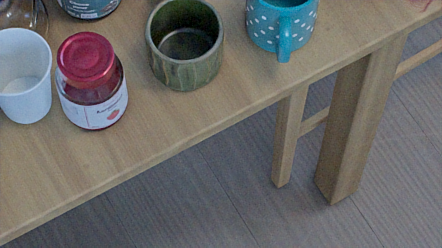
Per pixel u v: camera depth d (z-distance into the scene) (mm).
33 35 1104
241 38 1205
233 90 1176
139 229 1900
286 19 1120
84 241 1890
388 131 1983
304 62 1191
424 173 1946
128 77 1183
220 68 1188
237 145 1971
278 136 1755
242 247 1884
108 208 1917
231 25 1212
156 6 1144
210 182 1939
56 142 1149
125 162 1138
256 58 1194
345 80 1547
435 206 1918
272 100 1183
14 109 1116
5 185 1127
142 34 1207
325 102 2010
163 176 1944
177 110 1165
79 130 1155
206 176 1944
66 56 1074
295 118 1677
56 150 1144
